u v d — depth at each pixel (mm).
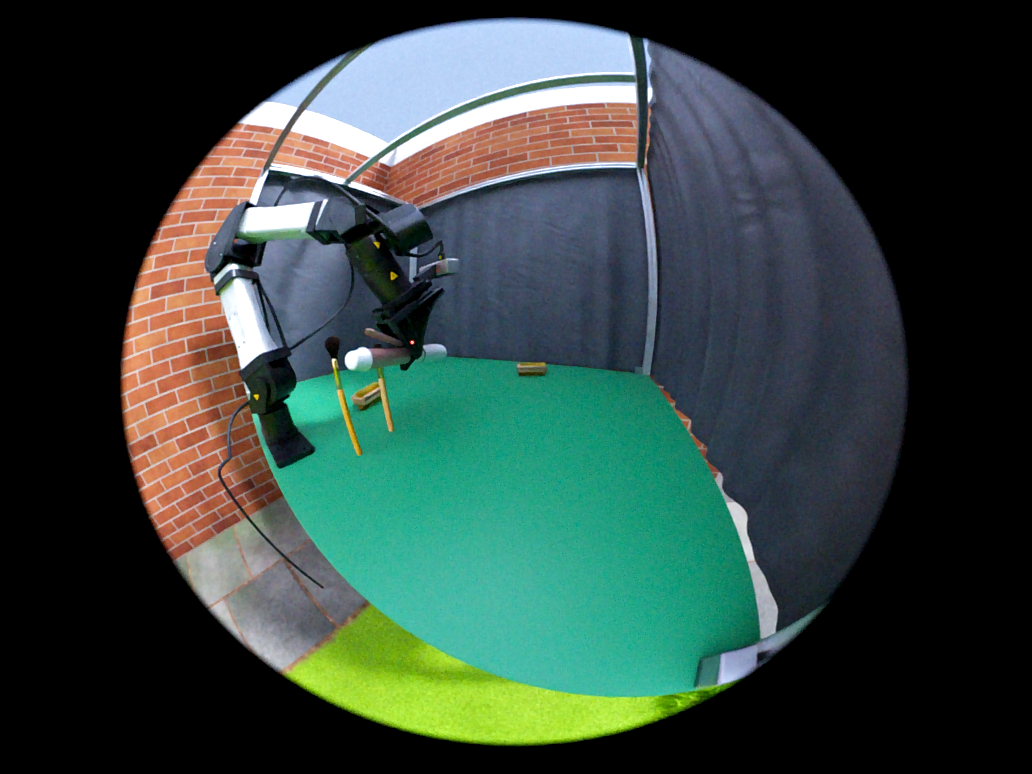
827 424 52
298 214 152
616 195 617
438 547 142
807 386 85
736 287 196
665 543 130
